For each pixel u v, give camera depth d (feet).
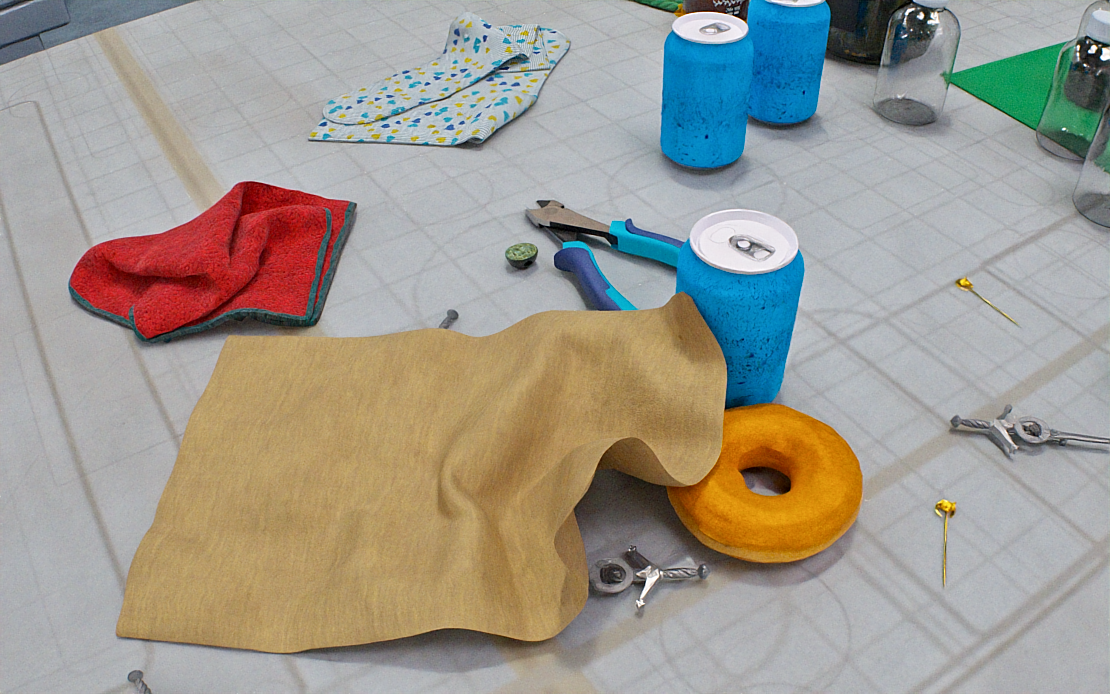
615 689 1.399
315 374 1.923
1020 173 2.396
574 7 3.246
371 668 1.438
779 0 2.346
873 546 1.569
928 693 1.357
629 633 1.471
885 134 2.551
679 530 1.616
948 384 1.841
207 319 2.018
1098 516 1.577
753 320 1.576
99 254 2.118
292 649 1.453
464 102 2.709
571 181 2.419
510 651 1.454
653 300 2.064
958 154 2.469
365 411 1.806
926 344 1.928
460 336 1.965
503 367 1.843
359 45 3.092
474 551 1.479
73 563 1.593
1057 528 1.566
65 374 1.962
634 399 1.682
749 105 2.570
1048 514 1.590
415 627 1.397
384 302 2.095
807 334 1.966
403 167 2.503
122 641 1.474
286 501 1.648
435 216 2.329
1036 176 2.385
